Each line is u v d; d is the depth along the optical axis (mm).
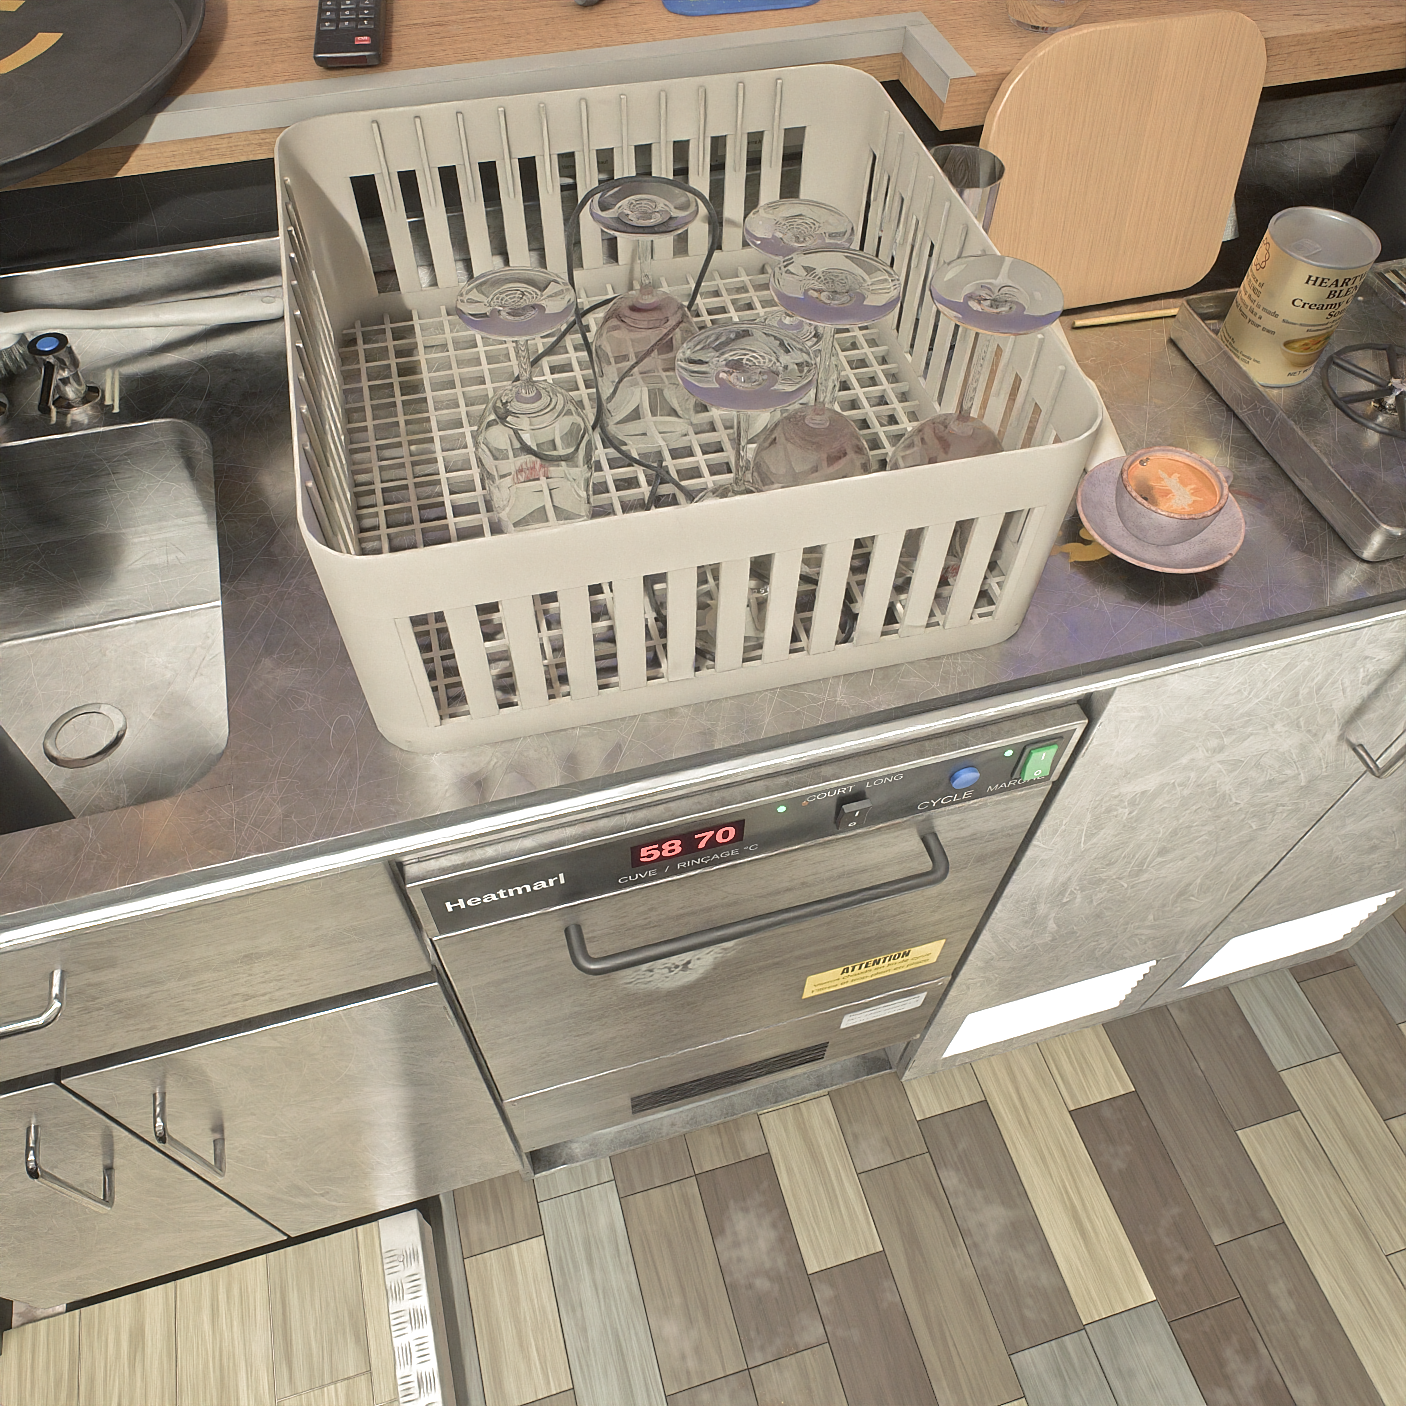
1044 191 890
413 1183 1273
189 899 647
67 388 856
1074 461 623
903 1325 1392
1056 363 667
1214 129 897
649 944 847
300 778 680
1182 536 774
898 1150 1513
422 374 885
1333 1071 1588
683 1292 1408
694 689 706
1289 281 843
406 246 888
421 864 745
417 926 821
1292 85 1123
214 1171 952
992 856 984
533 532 562
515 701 703
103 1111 887
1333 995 1654
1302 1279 1431
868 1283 1418
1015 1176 1497
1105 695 807
